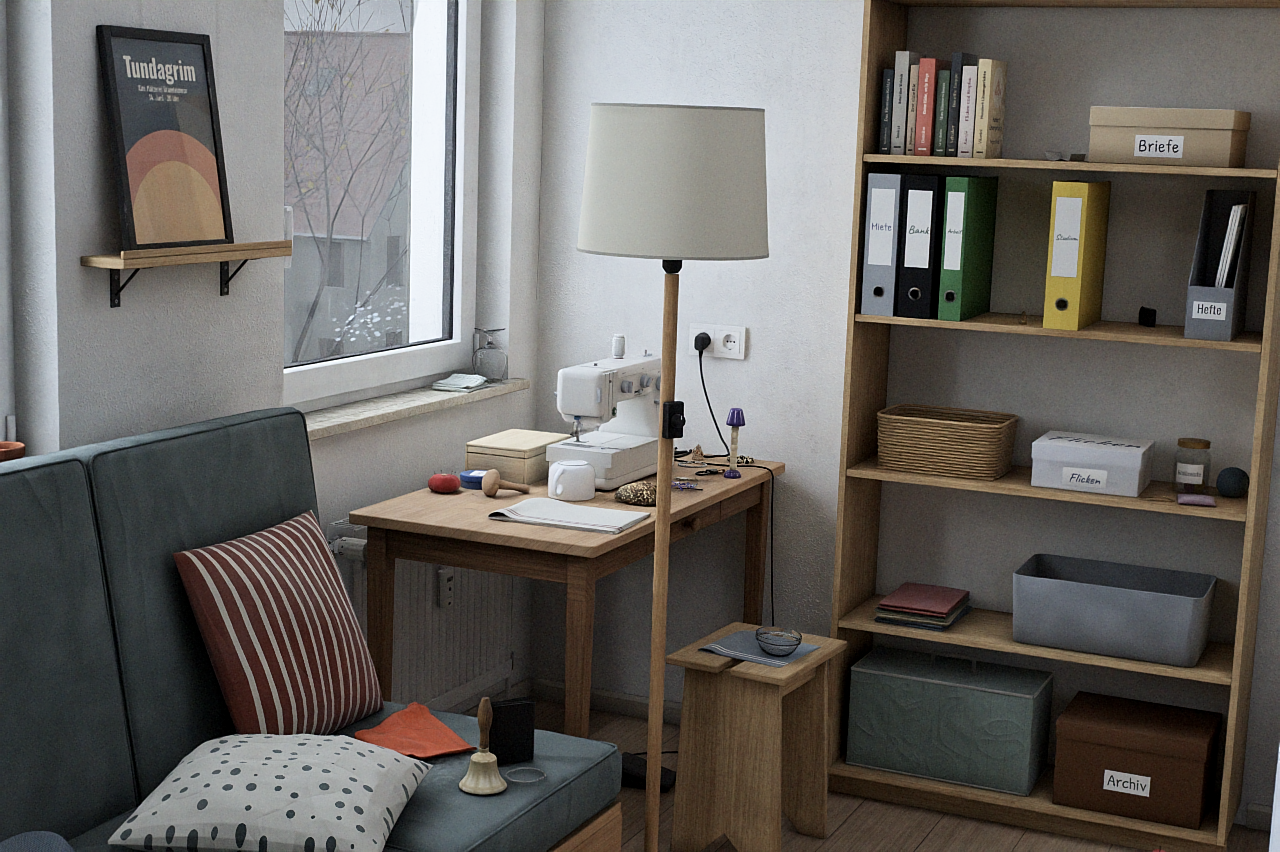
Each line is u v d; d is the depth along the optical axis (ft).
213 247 11.173
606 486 13.493
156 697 10.284
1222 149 12.421
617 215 10.671
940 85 13.267
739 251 10.726
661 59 15.057
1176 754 13.074
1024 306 13.984
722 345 15.139
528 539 11.947
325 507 13.158
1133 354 13.689
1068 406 13.947
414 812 9.865
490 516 12.481
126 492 10.194
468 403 14.907
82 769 9.712
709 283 15.152
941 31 13.962
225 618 10.418
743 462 14.856
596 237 10.798
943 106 13.279
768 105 14.723
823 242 14.687
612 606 15.955
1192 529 13.683
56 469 9.736
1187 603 12.897
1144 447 13.222
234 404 12.058
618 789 11.116
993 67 13.113
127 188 10.619
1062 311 12.925
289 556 10.956
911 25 14.053
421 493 13.244
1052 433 13.713
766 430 15.118
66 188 10.425
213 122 11.369
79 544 9.826
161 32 10.951
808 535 15.089
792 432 15.024
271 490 11.370
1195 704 13.853
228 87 11.669
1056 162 12.795
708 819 12.837
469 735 11.153
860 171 13.392
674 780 14.315
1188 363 13.530
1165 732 13.204
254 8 11.831
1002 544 14.314
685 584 15.627
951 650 14.609
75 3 10.342
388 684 12.800
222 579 10.466
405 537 12.498
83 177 10.542
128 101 10.686
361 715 11.275
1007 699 13.605
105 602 10.021
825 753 13.260
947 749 13.858
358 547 12.702
